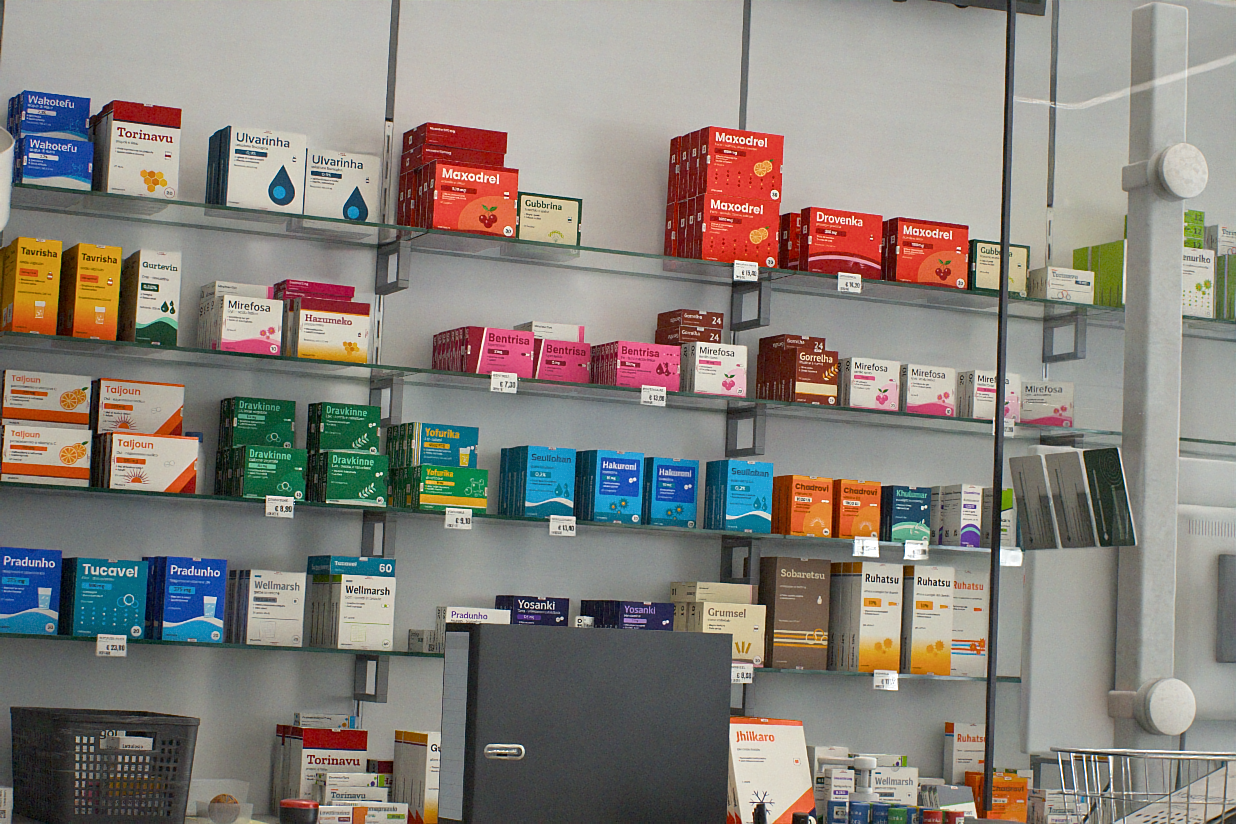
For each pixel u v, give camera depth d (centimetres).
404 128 468.0
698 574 485.4
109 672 439.7
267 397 454.3
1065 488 232.4
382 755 458.2
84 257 420.5
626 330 482.9
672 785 246.2
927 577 480.3
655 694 245.9
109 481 420.1
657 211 487.2
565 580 474.5
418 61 470.0
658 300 486.0
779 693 490.5
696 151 472.9
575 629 242.0
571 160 480.8
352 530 458.9
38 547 436.4
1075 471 230.5
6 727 432.1
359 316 438.6
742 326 486.7
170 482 423.2
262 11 458.7
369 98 465.7
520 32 478.4
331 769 436.5
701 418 487.9
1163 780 242.4
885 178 507.5
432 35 471.4
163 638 421.4
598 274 481.4
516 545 471.2
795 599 474.3
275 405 442.4
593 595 476.6
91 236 443.7
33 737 407.9
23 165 420.1
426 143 453.2
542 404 475.1
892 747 499.5
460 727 237.8
